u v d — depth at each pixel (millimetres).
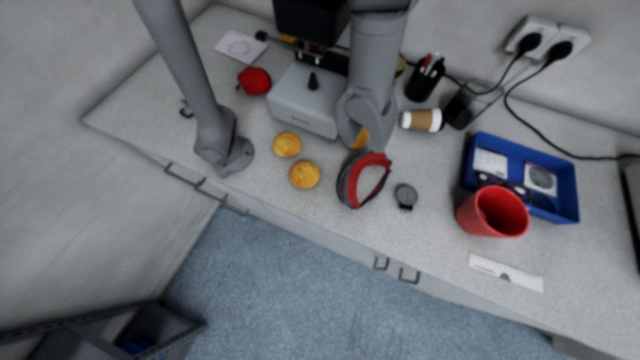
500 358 1132
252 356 1090
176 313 1151
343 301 1208
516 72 629
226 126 442
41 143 534
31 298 634
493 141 579
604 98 598
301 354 1102
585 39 482
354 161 482
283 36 714
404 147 589
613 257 491
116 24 585
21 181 526
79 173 631
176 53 266
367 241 481
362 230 491
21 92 475
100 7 543
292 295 1209
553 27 490
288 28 386
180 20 243
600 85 576
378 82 278
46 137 539
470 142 582
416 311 1204
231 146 493
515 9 514
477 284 455
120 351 716
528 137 622
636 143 631
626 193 561
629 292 461
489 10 534
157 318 1057
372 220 501
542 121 650
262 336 1126
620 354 414
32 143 520
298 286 1229
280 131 593
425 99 648
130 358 703
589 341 421
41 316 676
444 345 1145
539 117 656
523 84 649
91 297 811
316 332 1143
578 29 493
